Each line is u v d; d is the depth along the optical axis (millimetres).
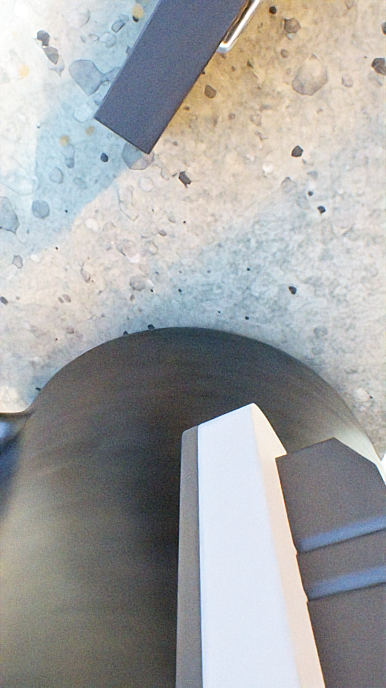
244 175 121
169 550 68
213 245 127
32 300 140
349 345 129
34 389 149
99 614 61
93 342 141
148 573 65
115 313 137
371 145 115
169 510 74
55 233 133
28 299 140
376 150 115
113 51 117
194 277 130
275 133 117
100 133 123
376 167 116
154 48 94
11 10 118
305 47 111
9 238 135
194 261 129
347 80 112
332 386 133
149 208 127
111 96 99
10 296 141
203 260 129
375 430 135
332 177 118
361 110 113
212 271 129
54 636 60
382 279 123
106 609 61
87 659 56
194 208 125
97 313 138
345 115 114
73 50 119
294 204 121
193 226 126
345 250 123
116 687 53
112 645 57
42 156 127
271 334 132
